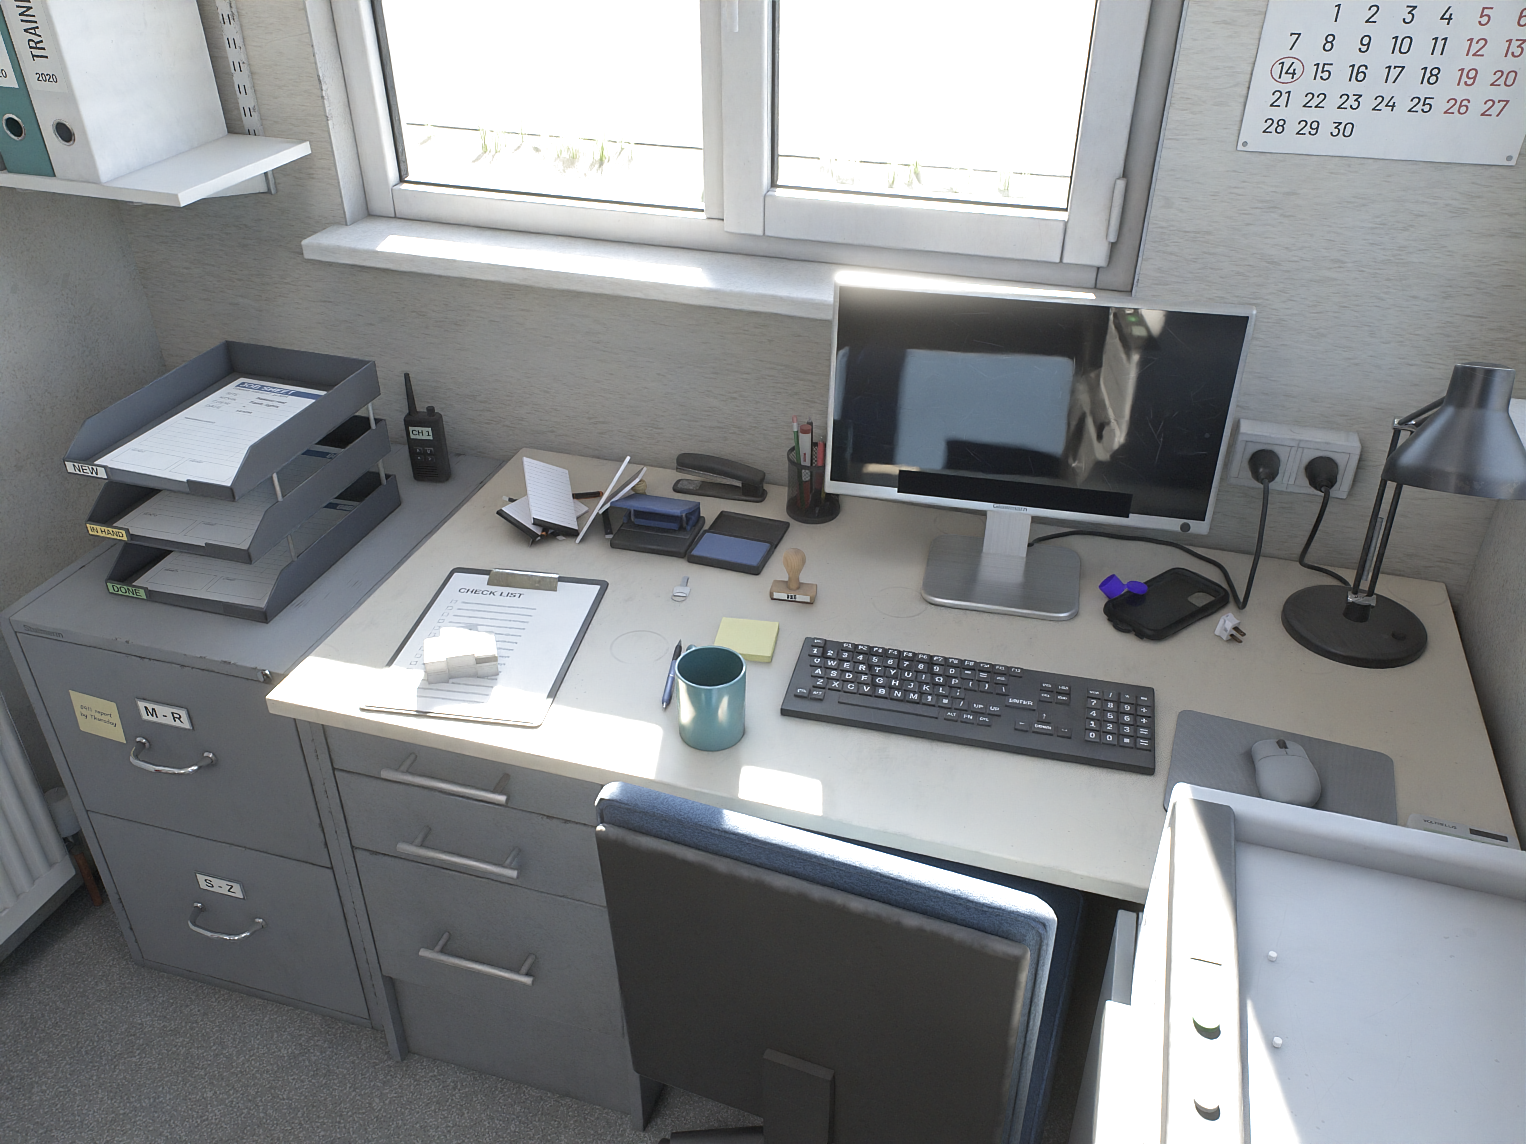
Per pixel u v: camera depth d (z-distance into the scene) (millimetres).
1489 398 1232
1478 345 1578
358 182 1985
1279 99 1498
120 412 1728
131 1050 1970
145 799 1848
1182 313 1478
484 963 1743
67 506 2086
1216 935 949
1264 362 1664
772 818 1370
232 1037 1987
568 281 1810
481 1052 1899
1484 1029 918
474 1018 1857
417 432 1990
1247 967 962
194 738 1737
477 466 2088
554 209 1917
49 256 1976
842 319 1575
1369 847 1038
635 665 1573
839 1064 1212
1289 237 1576
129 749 1795
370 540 1887
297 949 1939
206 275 2113
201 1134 1850
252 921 1935
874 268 1814
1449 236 1524
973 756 1427
